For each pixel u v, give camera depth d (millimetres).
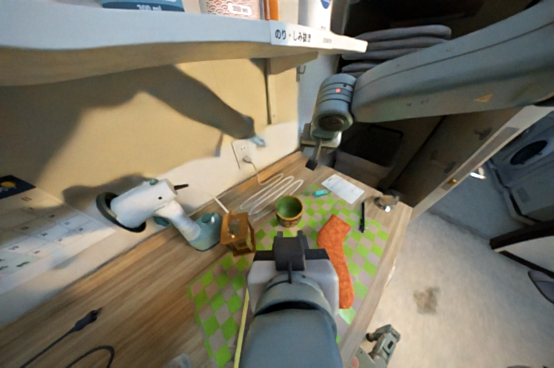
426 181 560
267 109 452
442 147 605
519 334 631
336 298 115
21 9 52
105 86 193
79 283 272
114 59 106
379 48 400
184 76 262
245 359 62
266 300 93
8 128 147
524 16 75
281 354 61
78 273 279
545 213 985
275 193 536
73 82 167
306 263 136
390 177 1396
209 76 293
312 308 92
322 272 121
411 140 1102
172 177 346
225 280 318
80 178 220
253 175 572
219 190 482
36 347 224
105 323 250
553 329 642
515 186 1283
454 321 697
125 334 239
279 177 609
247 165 511
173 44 98
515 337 624
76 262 267
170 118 282
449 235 1106
